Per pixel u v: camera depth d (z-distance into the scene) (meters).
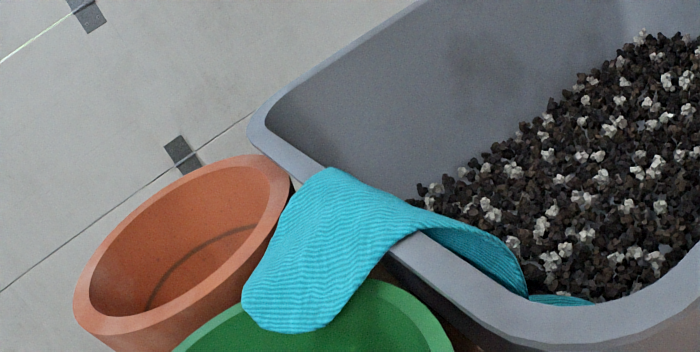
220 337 0.280
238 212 0.435
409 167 0.490
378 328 0.263
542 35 0.520
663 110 0.456
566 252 0.371
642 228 0.375
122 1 1.581
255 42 1.790
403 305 0.237
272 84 1.855
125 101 1.665
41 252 1.666
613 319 0.171
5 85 1.497
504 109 0.517
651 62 0.503
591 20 0.540
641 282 0.341
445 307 0.348
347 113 0.461
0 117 1.513
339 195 0.282
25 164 1.579
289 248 0.291
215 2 1.702
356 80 0.459
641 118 0.457
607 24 0.548
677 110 0.442
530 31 0.514
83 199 1.684
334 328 0.279
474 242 0.274
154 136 1.730
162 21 1.648
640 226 0.374
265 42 1.805
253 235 0.330
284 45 1.836
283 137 0.427
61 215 1.666
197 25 1.698
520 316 0.188
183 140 1.771
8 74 1.493
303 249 0.280
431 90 0.486
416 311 0.232
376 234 0.250
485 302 0.200
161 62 1.681
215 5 1.704
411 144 0.487
